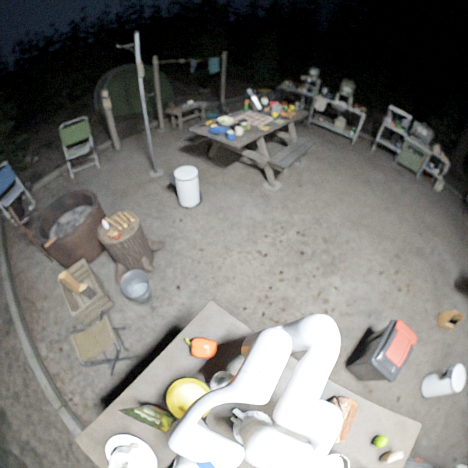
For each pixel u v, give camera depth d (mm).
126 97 4508
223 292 1803
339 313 1710
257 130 2341
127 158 3207
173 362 614
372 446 392
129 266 1757
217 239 2180
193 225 2285
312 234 2311
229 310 1699
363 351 1351
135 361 1351
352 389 1265
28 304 1447
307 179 3042
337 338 412
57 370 1145
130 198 2530
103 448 363
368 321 1653
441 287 1881
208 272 1922
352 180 3185
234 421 481
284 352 380
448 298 1769
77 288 1547
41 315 1417
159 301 1699
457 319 1345
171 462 384
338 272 1997
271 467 232
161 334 1518
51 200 2467
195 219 2345
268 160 2565
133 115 4650
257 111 2772
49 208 1751
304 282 1909
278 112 2833
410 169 3998
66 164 2952
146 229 2208
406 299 1794
